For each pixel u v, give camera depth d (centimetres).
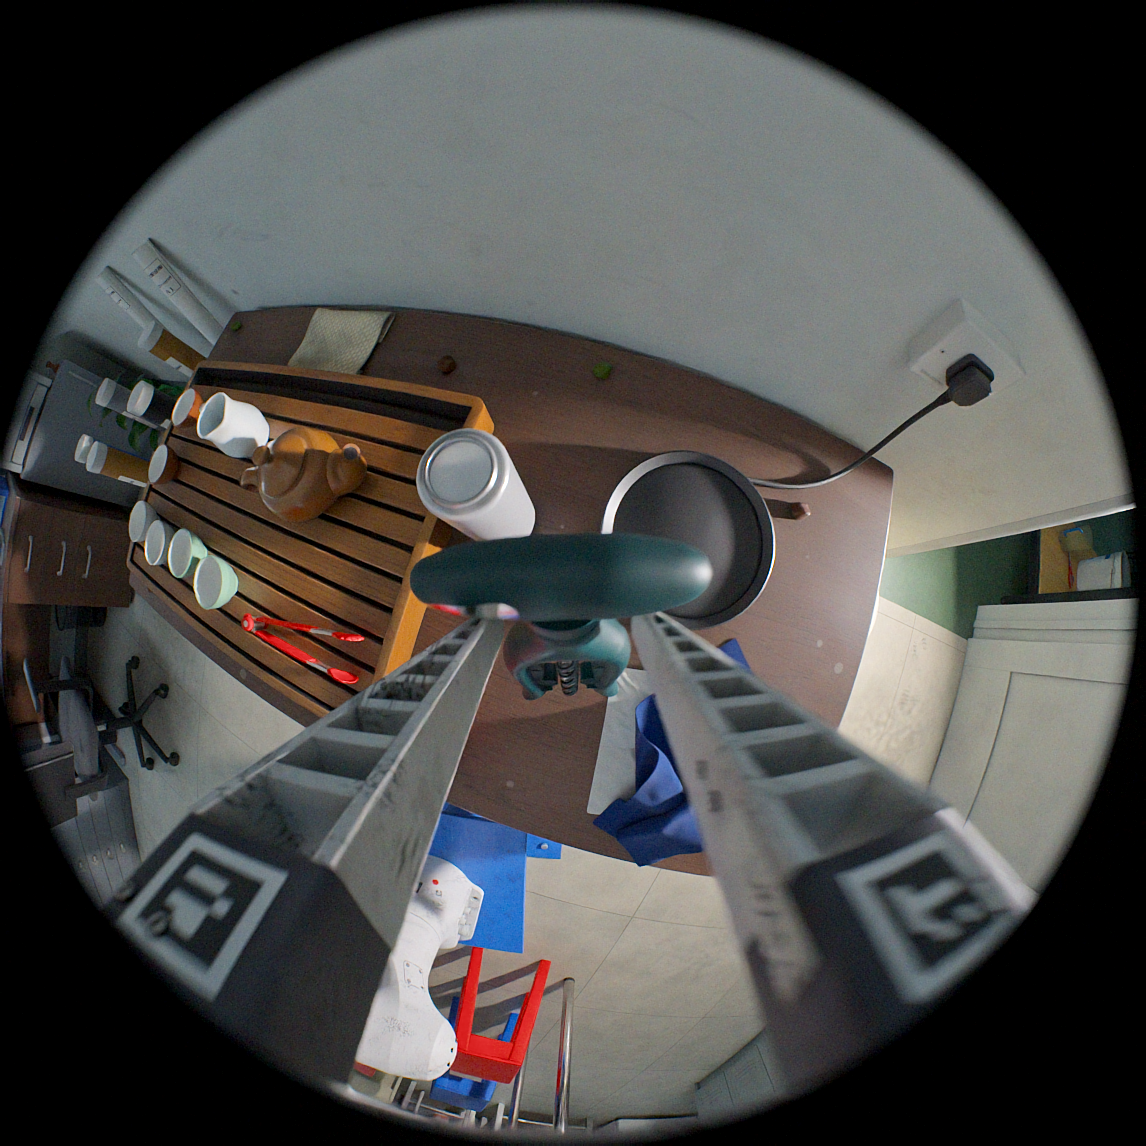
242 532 35.8
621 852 35.8
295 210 25.8
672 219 22.9
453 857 55.1
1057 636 54.0
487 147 18.9
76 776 60.6
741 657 36.9
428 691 7.4
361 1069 47.8
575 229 27.1
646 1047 84.2
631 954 91.2
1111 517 87.0
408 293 42.5
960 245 11.1
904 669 95.0
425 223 29.0
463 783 37.2
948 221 10.2
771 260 23.0
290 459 28.0
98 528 84.5
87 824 67.8
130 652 109.8
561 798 36.7
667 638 9.6
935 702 92.9
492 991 91.3
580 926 93.4
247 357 43.9
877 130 7.5
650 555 9.8
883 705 94.5
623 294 34.5
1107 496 14.6
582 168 20.0
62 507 64.8
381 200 25.5
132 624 110.7
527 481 39.5
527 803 36.8
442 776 6.4
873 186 11.7
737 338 34.6
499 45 9.0
